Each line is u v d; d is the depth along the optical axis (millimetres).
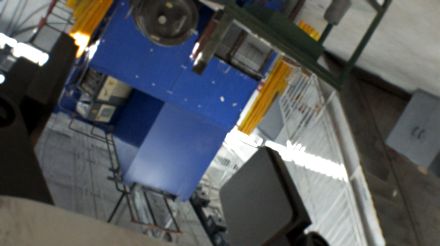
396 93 5721
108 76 4250
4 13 11250
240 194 133
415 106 4298
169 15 3165
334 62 6551
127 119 5277
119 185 10649
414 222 4663
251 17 1793
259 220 117
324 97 5598
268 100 8717
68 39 94
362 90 6452
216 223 6390
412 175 5037
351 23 3577
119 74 3926
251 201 125
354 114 5671
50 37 12243
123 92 4642
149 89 4139
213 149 4839
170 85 4215
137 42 3858
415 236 4582
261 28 1841
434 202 4597
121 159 4831
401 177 5178
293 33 1967
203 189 14186
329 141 6666
